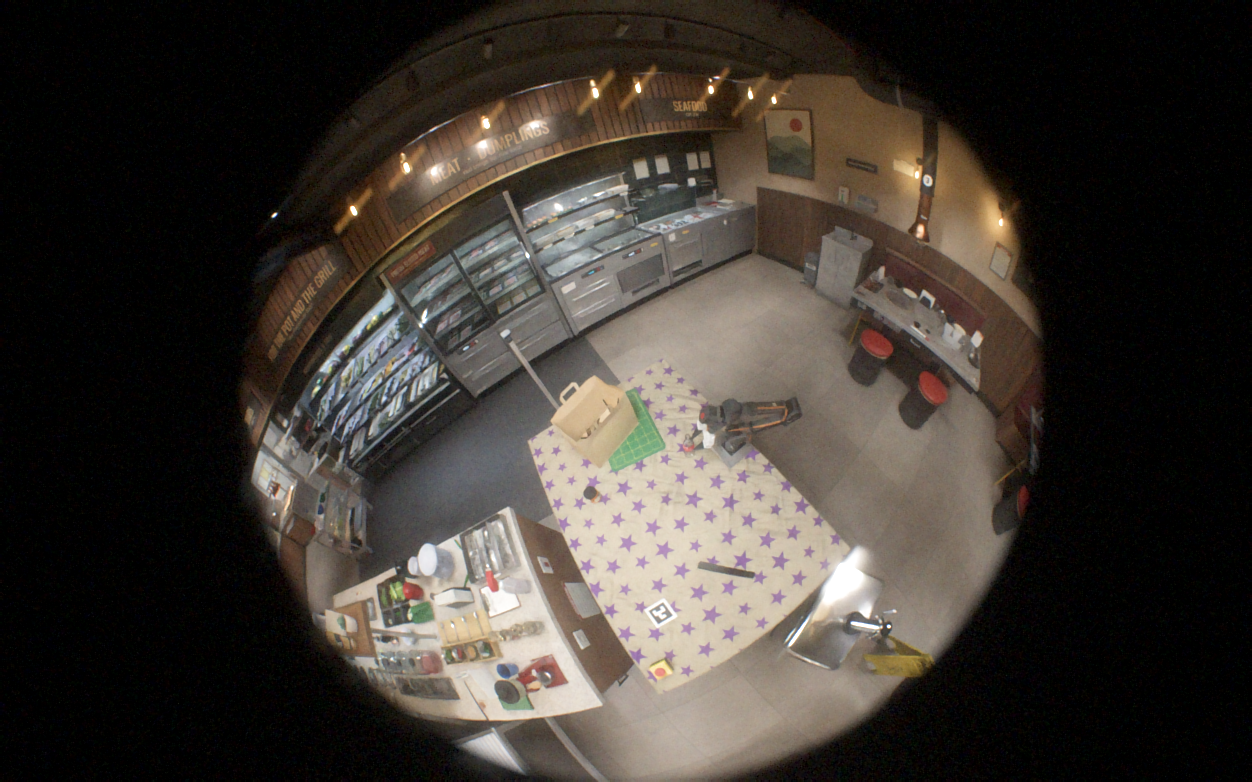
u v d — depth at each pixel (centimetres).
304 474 250.4
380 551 172.0
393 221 140.0
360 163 66.7
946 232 107.2
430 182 139.7
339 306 171.8
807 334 256.0
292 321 93.7
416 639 56.3
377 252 144.3
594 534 106.6
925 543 92.2
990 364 104.0
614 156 270.7
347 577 135.7
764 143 241.4
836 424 184.3
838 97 109.1
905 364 195.4
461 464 241.3
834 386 207.3
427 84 43.3
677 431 133.2
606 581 91.4
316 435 200.2
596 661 69.0
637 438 135.3
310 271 93.4
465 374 264.9
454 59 35.7
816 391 209.6
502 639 59.7
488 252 215.8
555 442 144.3
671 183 334.4
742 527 95.4
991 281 74.9
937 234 119.5
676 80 171.6
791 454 180.9
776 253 360.0
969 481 94.5
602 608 83.3
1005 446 74.7
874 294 171.6
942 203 92.9
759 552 86.5
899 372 192.6
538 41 53.8
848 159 163.0
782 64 102.9
